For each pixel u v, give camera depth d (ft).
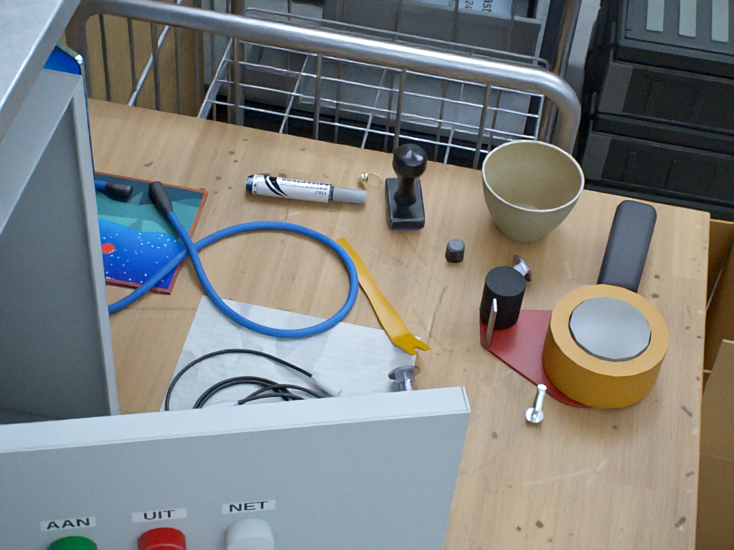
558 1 7.433
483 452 4.000
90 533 2.564
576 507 3.897
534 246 4.561
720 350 5.404
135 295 4.265
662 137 7.938
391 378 4.124
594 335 4.081
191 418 2.411
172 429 2.393
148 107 7.005
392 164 4.463
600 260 4.539
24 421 3.950
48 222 3.346
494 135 8.245
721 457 5.752
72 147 3.141
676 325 4.374
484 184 4.425
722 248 7.178
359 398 2.465
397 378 4.099
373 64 7.612
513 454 4.002
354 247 4.503
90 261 3.346
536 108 7.995
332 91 8.409
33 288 3.545
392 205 4.564
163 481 2.475
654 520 3.886
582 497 3.920
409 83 8.508
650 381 4.102
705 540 6.194
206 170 4.693
